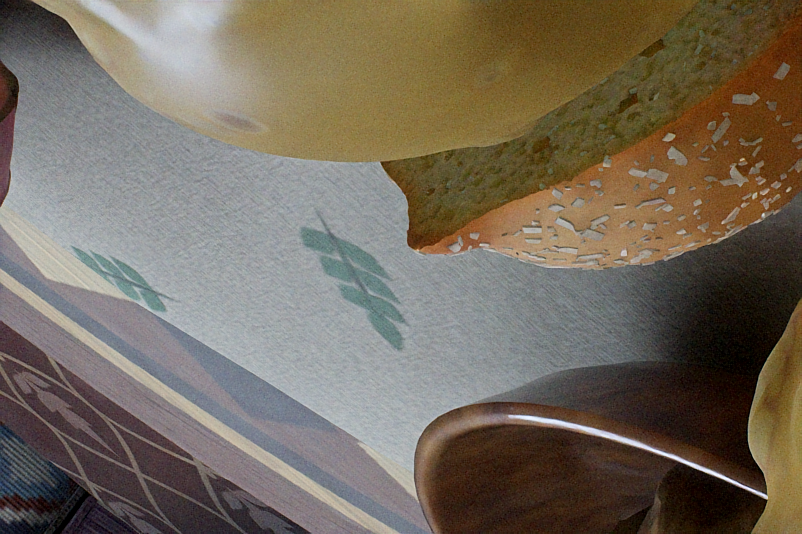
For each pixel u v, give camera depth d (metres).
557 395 0.229
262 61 0.108
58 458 1.170
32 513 1.265
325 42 0.106
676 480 0.235
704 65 0.177
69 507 1.282
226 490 0.994
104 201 0.355
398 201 0.281
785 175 0.183
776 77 0.173
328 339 0.344
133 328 0.415
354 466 0.401
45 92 0.328
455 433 0.247
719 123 0.175
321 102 0.111
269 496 0.462
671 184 0.178
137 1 0.108
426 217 0.187
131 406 0.471
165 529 1.155
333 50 0.106
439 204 0.187
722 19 0.179
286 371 0.372
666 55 0.181
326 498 0.433
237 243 0.332
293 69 0.108
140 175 0.333
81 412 1.046
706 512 0.230
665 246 0.188
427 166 0.194
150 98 0.117
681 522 0.230
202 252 0.346
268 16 0.105
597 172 0.177
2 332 1.011
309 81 0.109
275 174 0.299
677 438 0.212
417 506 0.399
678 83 0.177
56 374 1.009
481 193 0.184
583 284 0.267
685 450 0.211
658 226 0.183
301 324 0.346
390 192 0.280
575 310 0.275
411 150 0.119
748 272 0.237
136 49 0.112
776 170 0.182
